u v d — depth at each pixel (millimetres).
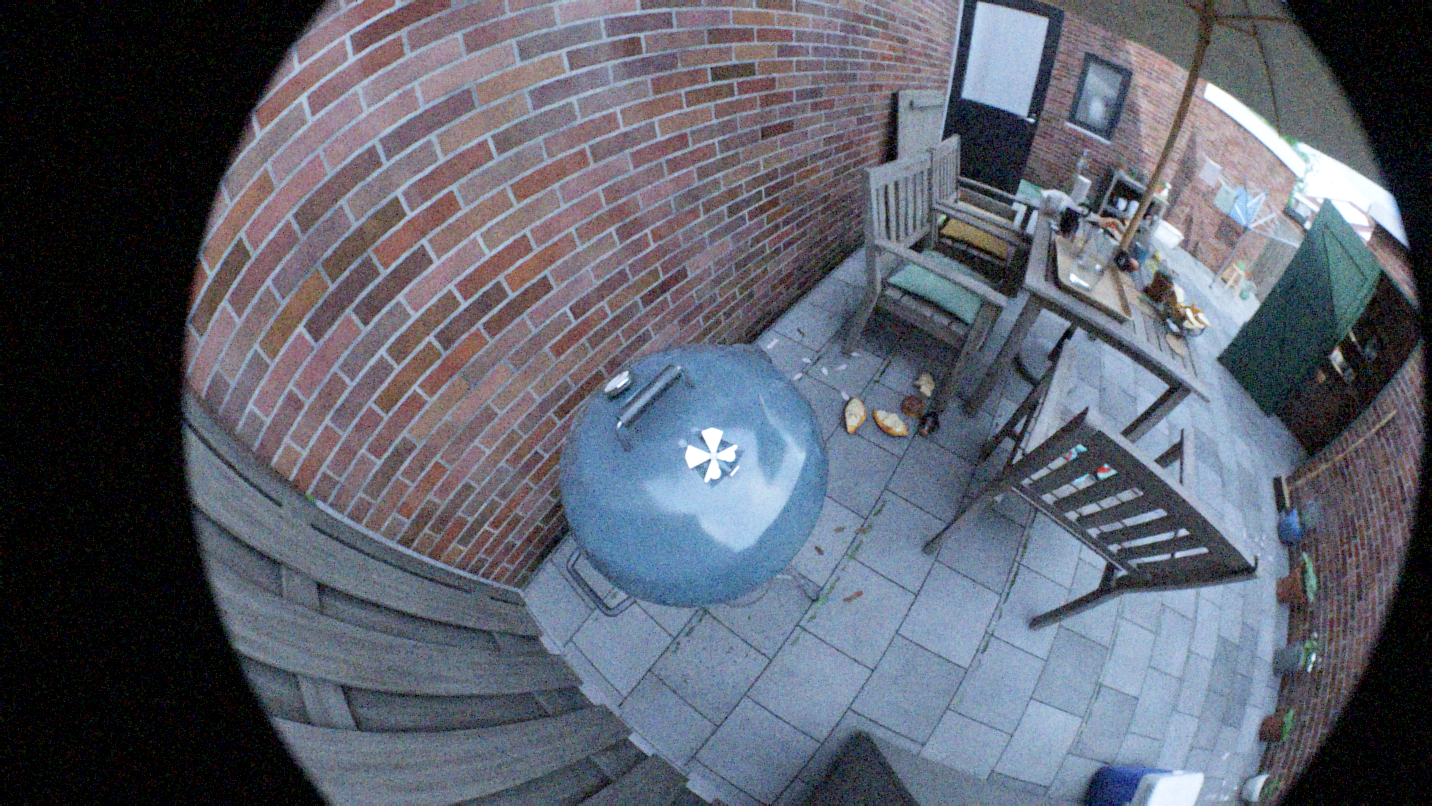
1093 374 1683
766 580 464
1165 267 875
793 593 1089
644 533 395
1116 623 911
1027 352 1686
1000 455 1392
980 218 1382
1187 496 353
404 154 273
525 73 384
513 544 928
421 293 446
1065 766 608
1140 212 881
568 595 1026
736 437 457
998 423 1488
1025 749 693
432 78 227
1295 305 928
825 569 1139
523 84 398
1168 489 375
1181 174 2754
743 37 735
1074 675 827
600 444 442
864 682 909
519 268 643
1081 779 550
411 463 531
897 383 1618
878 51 1260
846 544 1191
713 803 588
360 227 259
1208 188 2512
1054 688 814
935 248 1669
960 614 1026
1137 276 1045
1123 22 581
